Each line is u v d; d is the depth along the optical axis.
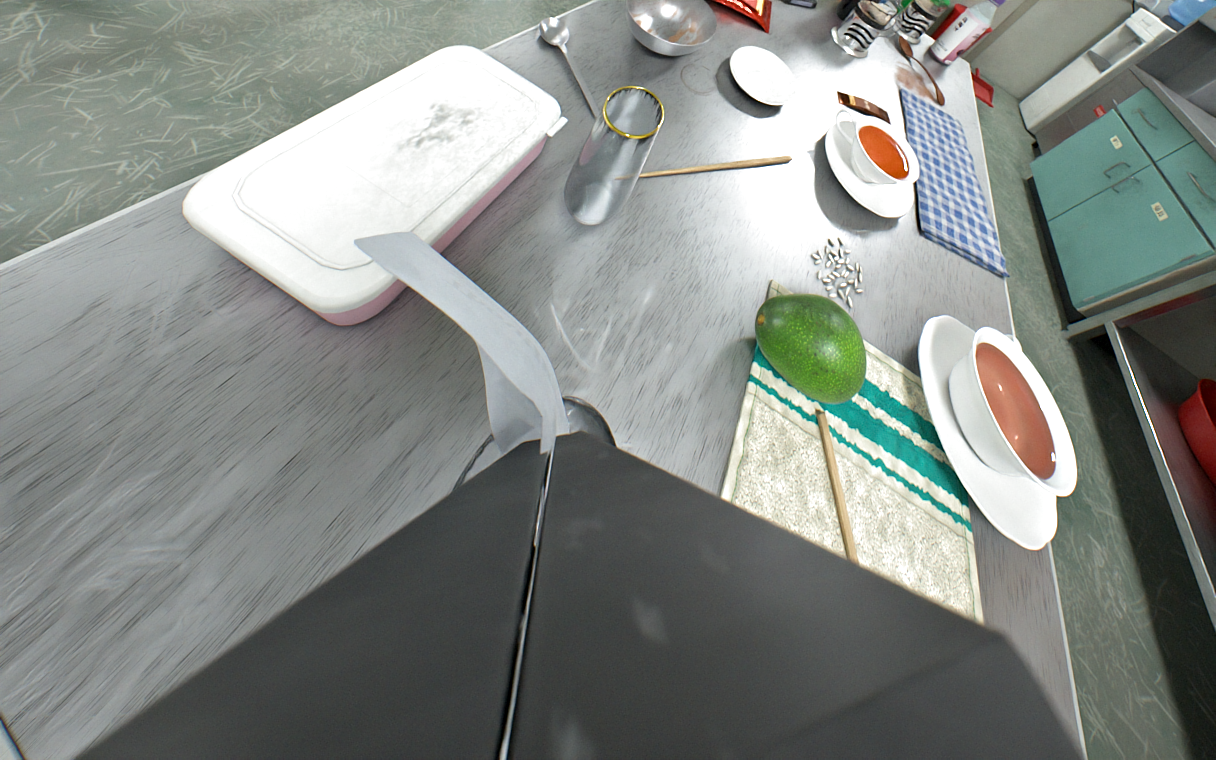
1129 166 1.595
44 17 0.857
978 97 2.511
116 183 0.726
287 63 0.996
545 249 0.333
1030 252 1.698
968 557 0.300
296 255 0.225
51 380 0.199
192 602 0.176
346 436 0.224
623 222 0.376
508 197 0.350
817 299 0.340
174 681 0.163
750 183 0.473
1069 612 0.861
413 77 0.329
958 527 0.311
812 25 0.845
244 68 0.948
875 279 0.449
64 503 0.180
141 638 0.167
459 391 0.255
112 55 0.859
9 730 0.147
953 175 0.654
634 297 0.335
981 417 0.335
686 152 0.466
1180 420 1.126
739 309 0.364
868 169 0.520
